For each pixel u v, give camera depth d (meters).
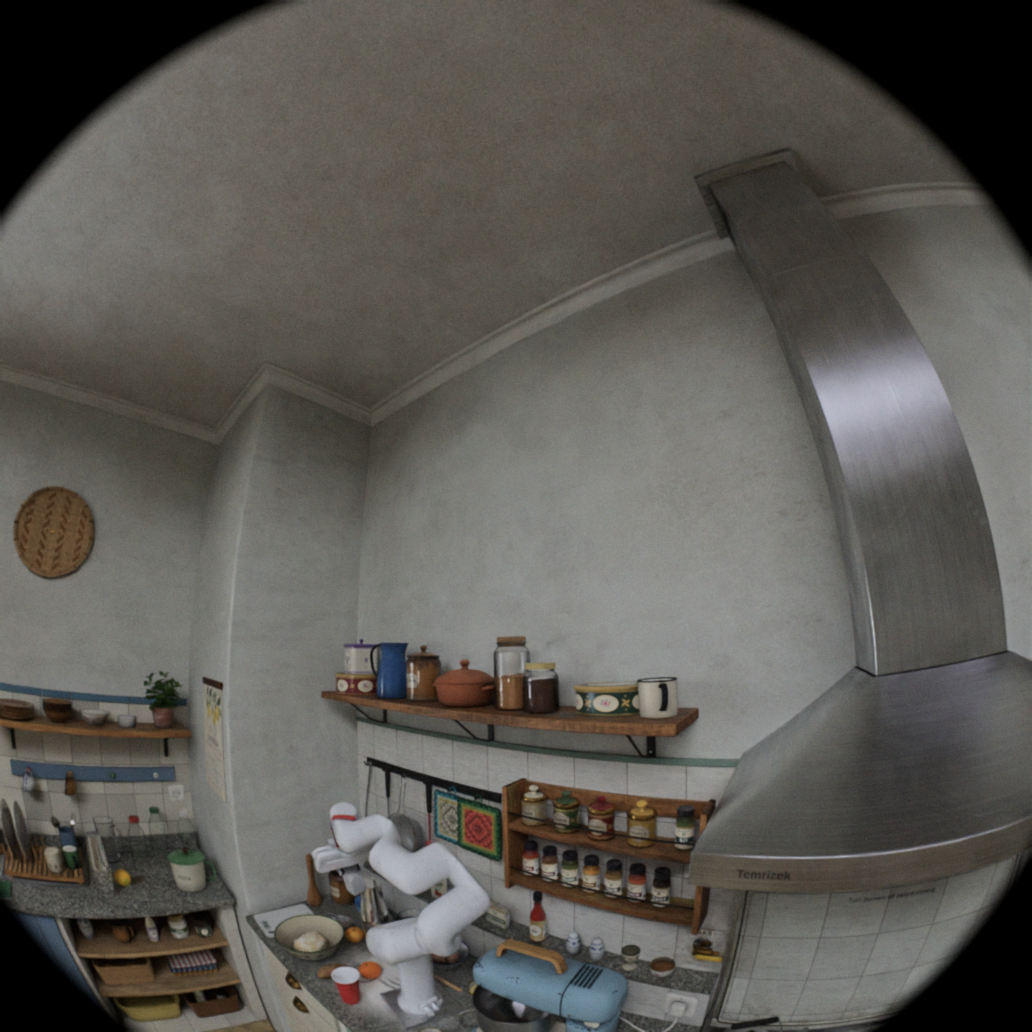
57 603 1.222
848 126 0.439
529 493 1.280
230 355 1.407
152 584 1.621
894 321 0.497
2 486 1.016
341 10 0.293
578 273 1.170
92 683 1.296
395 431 1.826
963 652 0.390
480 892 0.704
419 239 1.024
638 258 1.091
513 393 1.402
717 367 0.959
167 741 1.480
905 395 0.490
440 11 0.346
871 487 0.527
